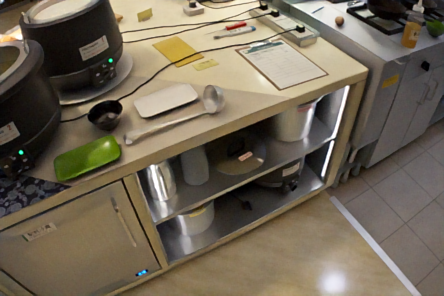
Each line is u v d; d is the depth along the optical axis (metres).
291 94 1.096
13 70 0.721
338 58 1.256
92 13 0.955
